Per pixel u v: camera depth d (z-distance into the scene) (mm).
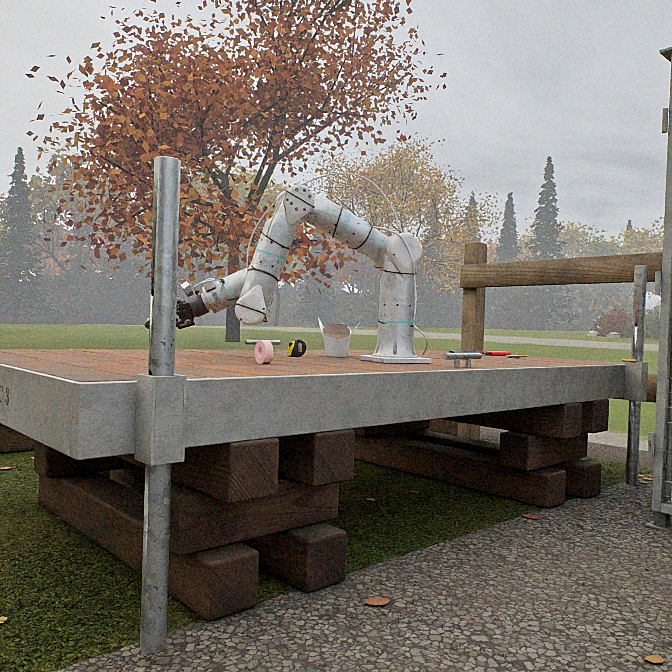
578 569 1754
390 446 2926
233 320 19252
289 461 1563
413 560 1779
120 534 1693
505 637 1347
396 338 2129
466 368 1950
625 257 3032
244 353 2424
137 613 1399
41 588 1510
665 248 2126
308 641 1301
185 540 1386
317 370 1624
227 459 1332
